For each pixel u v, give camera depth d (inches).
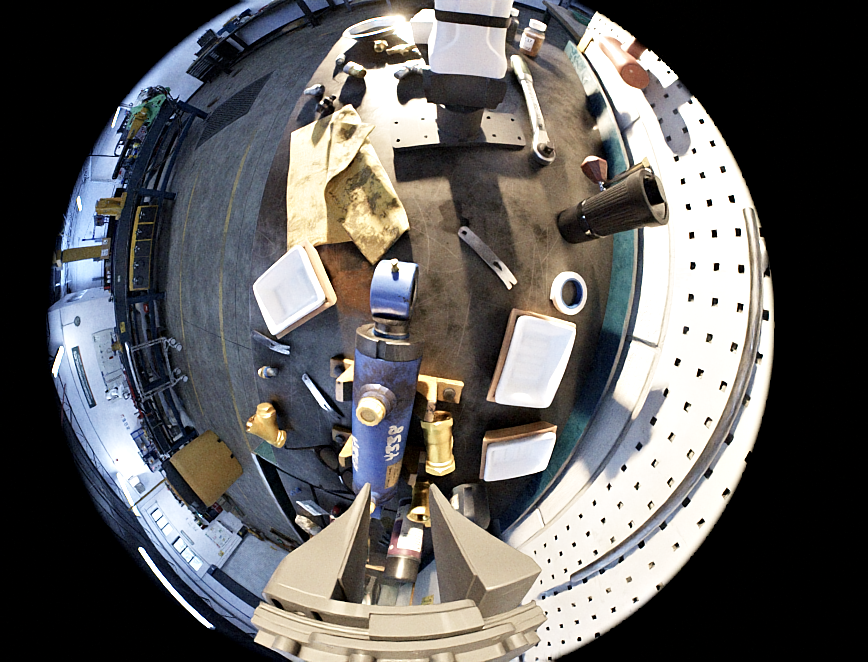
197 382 70.57
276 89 35.12
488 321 10.40
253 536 132.40
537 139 7.02
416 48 6.15
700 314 2.42
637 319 7.29
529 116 7.20
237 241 50.08
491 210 9.22
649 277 6.23
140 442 85.08
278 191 10.45
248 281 52.01
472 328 10.60
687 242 2.73
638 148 4.01
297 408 13.52
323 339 11.95
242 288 52.90
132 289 38.92
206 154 44.66
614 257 8.15
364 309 11.16
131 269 35.83
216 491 54.97
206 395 70.66
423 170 9.23
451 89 4.08
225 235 50.41
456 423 11.85
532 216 8.91
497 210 9.17
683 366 3.23
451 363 11.13
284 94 36.00
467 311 10.46
